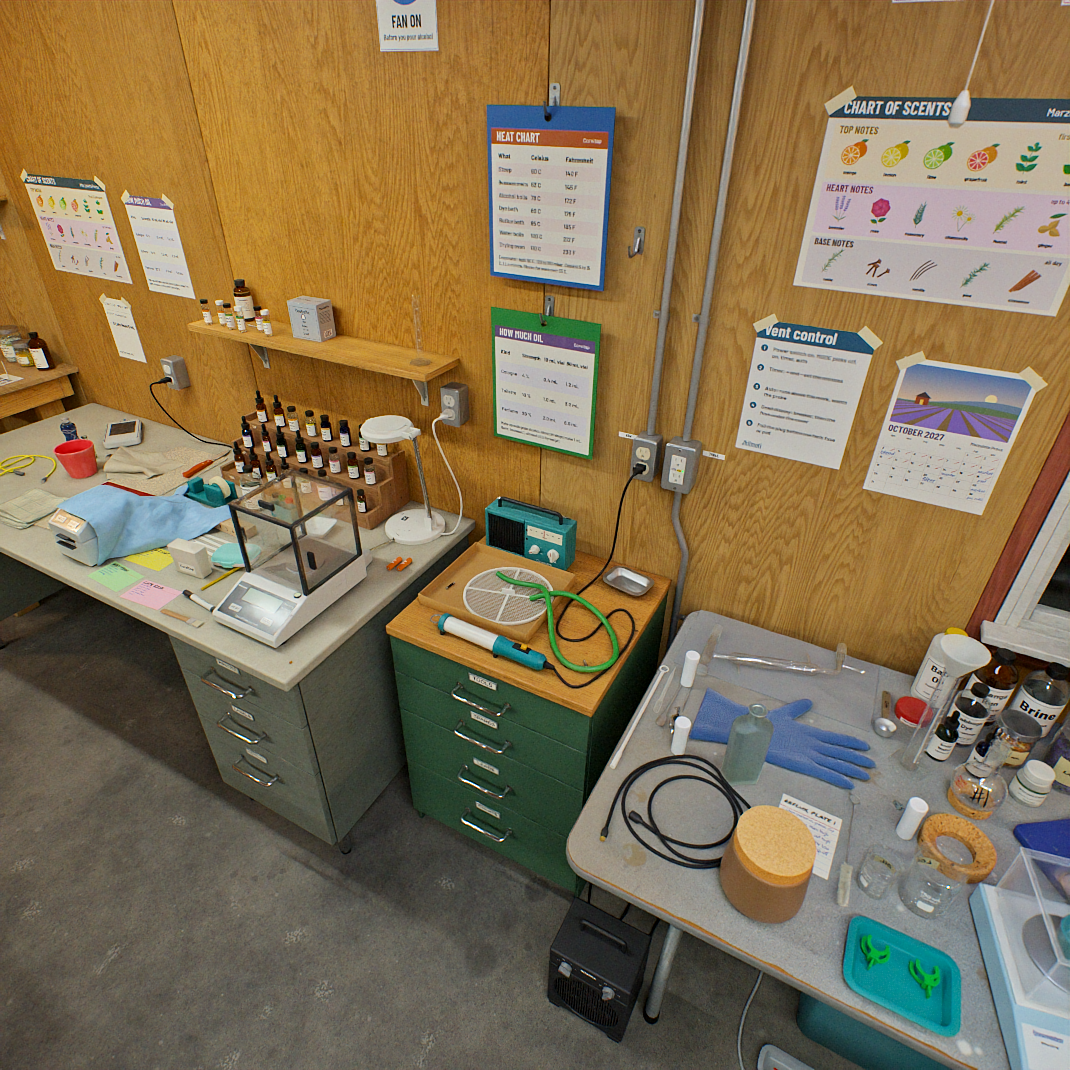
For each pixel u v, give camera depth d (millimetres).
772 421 1418
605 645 1523
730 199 1257
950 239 1128
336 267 1775
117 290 2264
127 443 2340
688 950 1700
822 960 994
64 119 1995
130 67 1784
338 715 1651
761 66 1138
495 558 1798
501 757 1608
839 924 1038
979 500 1299
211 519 1894
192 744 2217
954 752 1314
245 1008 1581
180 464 2231
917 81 1053
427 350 1763
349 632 1574
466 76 1379
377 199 1617
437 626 1571
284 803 1810
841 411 1342
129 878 1838
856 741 1309
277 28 1528
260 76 1609
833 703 1413
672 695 1431
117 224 2106
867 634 1550
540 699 1433
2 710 2328
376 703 1791
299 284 1865
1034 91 997
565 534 1688
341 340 1830
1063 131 1002
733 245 1292
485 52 1339
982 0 978
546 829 1666
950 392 1235
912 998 952
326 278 1809
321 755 1633
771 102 1156
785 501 1490
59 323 2527
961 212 1104
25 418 3023
